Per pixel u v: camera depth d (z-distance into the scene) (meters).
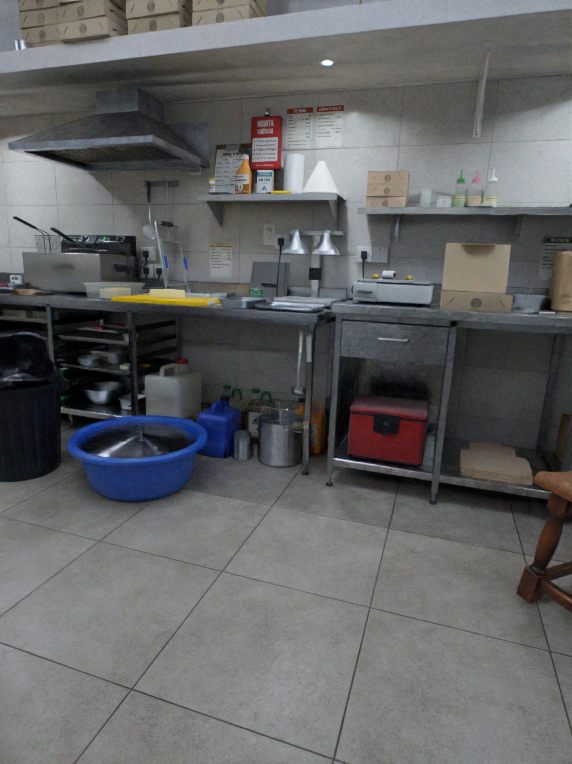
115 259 2.864
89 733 1.077
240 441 2.614
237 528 1.957
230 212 2.865
